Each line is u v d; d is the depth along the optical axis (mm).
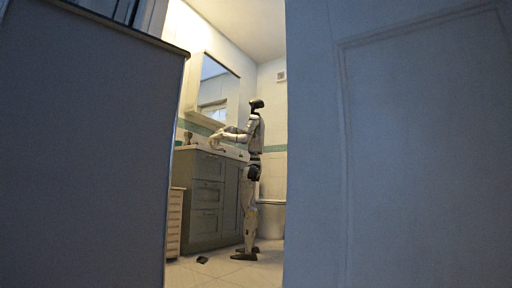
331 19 460
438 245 294
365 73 409
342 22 443
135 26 1223
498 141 271
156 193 549
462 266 271
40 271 372
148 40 570
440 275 284
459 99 308
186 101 2292
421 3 351
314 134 442
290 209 443
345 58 439
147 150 548
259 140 1845
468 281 263
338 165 402
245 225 1672
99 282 436
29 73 396
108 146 488
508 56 275
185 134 1926
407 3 366
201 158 1815
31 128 392
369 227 360
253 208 1709
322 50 461
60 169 419
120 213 487
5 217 350
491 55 288
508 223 249
